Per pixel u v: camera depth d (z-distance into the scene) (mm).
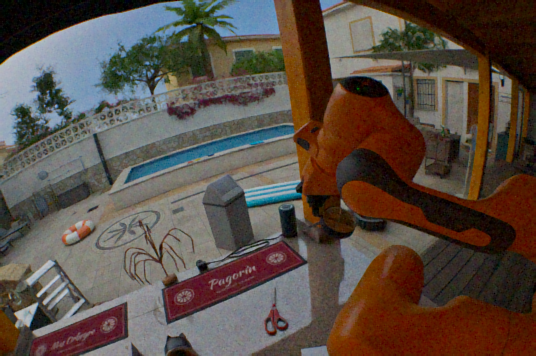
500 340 189
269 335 713
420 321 249
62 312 2170
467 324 224
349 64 8665
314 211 620
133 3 389
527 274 1495
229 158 5794
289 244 1127
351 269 908
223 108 8760
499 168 2777
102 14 361
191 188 5220
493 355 189
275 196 3729
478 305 236
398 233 2564
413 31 5290
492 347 193
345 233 641
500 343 188
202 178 5691
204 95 8080
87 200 6798
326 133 366
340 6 6888
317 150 407
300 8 626
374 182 263
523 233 179
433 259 2078
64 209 6688
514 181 193
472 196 2294
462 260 1955
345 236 650
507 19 683
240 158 5925
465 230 220
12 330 638
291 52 760
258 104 9314
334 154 380
